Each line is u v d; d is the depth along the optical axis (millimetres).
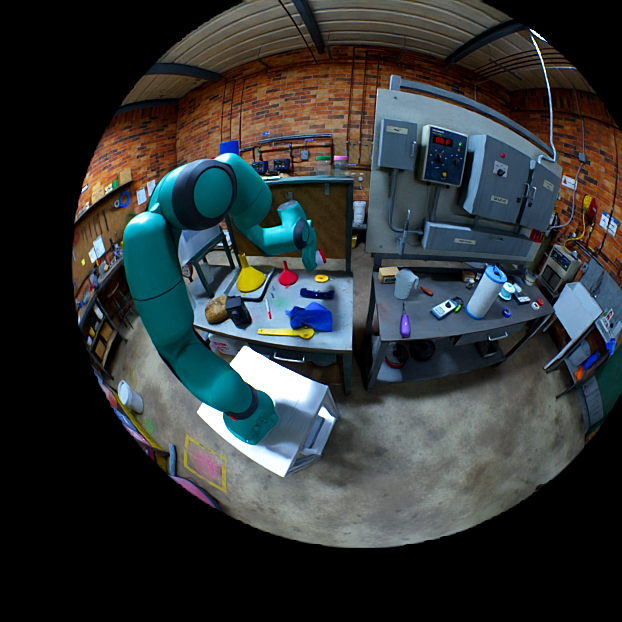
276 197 837
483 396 1028
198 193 144
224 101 1532
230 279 971
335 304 896
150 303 116
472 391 1093
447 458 621
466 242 843
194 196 141
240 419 283
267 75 1434
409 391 1165
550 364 984
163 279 137
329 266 2530
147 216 109
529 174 597
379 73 1609
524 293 870
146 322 112
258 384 474
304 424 387
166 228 144
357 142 2274
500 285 631
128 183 815
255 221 360
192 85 923
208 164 147
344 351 694
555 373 939
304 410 430
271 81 1527
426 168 671
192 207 143
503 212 700
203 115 1559
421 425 907
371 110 1997
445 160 646
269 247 538
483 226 901
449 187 785
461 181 699
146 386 474
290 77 1544
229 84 1337
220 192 173
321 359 745
